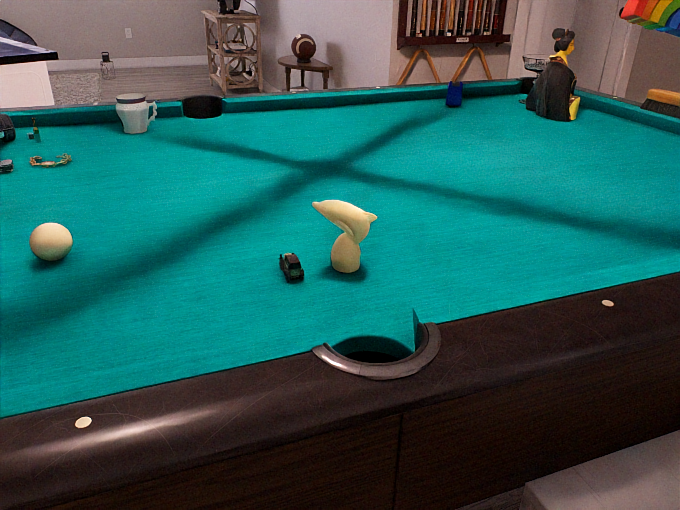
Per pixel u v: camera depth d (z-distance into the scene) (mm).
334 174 1189
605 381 667
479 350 585
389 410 534
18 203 1021
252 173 1187
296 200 1054
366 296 750
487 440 635
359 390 532
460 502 671
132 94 1466
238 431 489
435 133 1495
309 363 559
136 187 1103
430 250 875
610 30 3412
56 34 6410
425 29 2924
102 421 484
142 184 1118
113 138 1408
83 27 6474
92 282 773
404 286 775
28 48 2138
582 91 1834
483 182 1157
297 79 4581
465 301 667
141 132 1458
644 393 710
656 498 604
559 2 3203
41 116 1475
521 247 889
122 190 1087
